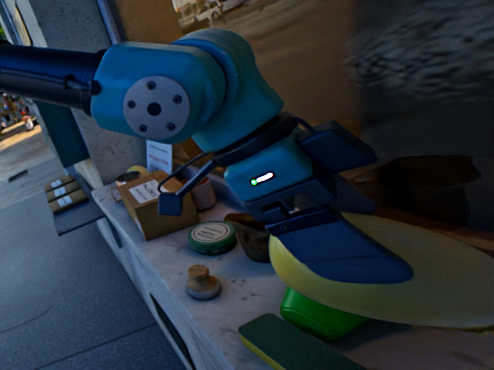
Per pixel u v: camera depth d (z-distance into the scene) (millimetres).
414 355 489
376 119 1683
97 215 1553
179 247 830
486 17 1344
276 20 1545
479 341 501
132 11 1519
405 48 1455
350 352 495
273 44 1572
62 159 1451
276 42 1570
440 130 1498
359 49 1596
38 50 327
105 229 2168
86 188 1942
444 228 1634
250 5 1524
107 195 1316
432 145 1532
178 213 349
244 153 285
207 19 1534
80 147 1438
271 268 649
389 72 1506
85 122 1361
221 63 263
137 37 1550
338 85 1633
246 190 284
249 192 283
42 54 320
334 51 1592
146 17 1527
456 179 1552
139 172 1128
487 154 1472
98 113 279
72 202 1770
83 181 2079
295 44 1576
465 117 1449
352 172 1753
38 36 1384
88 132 1373
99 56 281
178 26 1540
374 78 1632
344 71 1618
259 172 272
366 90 1645
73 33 1268
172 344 1461
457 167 1530
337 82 1629
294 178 260
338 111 1667
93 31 1267
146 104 247
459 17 1369
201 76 233
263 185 274
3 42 368
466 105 1434
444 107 1463
